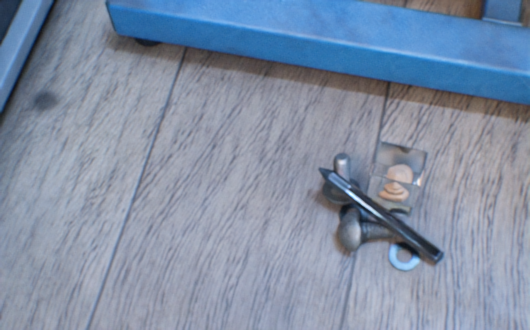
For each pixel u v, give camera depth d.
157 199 0.647
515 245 0.617
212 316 0.598
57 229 0.637
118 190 0.652
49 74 0.711
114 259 0.623
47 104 0.695
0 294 0.613
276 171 0.656
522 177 0.645
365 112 0.680
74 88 0.703
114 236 0.633
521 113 0.674
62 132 0.681
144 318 0.600
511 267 0.609
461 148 0.660
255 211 0.639
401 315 0.594
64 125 0.684
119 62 0.714
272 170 0.656
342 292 0.604
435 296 0.600
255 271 0.614
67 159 0.668
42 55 0.721
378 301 0.600
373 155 0.660
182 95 0.695
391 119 0.676
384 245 0.621
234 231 0.631
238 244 0.626
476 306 0.595
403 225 0.603
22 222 0.642
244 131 0.675
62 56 0.720
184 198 0.647
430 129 0.670
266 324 0.594
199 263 0.619
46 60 0.718
